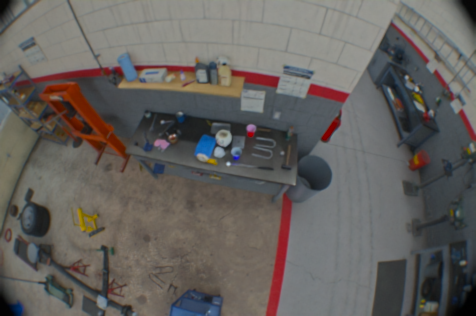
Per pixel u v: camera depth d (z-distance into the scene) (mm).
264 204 2485
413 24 2513
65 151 2840
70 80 1764
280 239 2248
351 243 2171
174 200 2487
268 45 1178
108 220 2280
